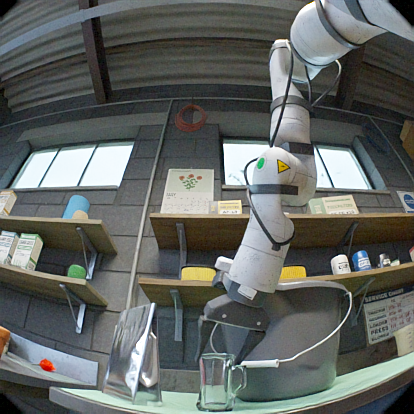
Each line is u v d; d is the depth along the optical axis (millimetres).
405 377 215
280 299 449
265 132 1916
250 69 2248
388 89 2108
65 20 1397
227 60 2175
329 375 371
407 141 1632
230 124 1877
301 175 349
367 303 931
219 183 1455
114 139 1983
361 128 1886
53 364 760
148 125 1887
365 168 1717
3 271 851
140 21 1855
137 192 1424
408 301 888
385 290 957
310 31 247
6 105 2316
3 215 1067
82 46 1984
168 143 1713
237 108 2026
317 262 1113
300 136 375
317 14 220
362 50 1562
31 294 999
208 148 1667
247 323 344
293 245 1137
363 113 2130
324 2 203
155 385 334
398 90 2068
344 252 1136
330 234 1068
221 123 1873
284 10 1697
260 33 1938
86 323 933
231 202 1047
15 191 1460
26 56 1914
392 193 1394
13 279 912
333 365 390
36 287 931
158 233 1080
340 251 1127
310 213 1087
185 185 1443
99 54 1903
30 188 1459
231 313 341
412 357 335
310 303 442
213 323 342
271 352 408
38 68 1926
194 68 2265
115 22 1816
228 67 2253
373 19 94
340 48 239
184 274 865
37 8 1476
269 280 332
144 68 2270
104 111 2093
